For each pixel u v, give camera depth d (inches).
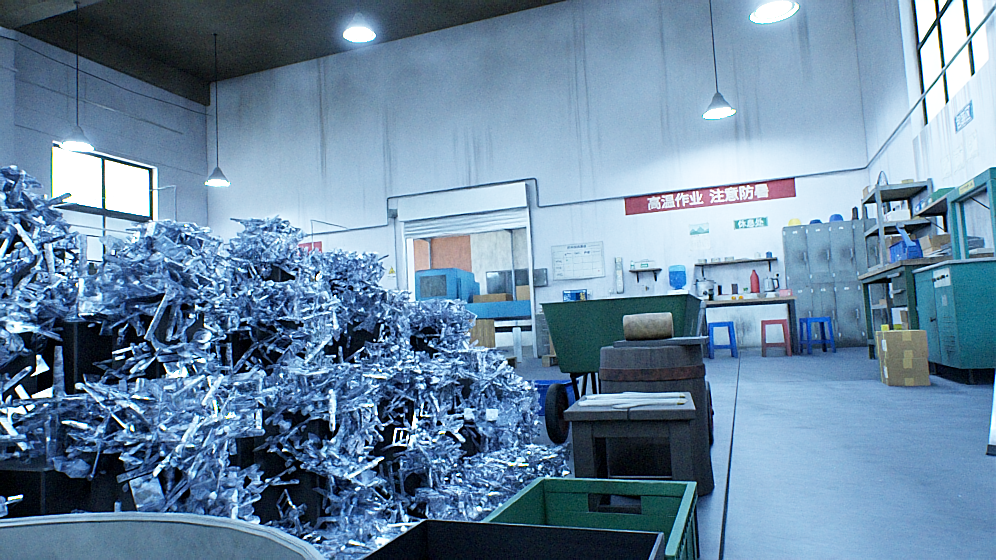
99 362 42.27
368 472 44.46
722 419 121.18
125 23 455.43
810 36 397.24
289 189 528.98
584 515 49.11
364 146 505.94
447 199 468.38
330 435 45.43
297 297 53.72
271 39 490.31
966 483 68.19
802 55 398.25
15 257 38.69
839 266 368.45
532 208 454.39
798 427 108.16
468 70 477.86
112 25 457.31
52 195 432.22
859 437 96.67
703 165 415.29
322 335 54.91
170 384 34.05
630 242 428.98
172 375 40.15
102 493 32.53
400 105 496.57
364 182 504.12
